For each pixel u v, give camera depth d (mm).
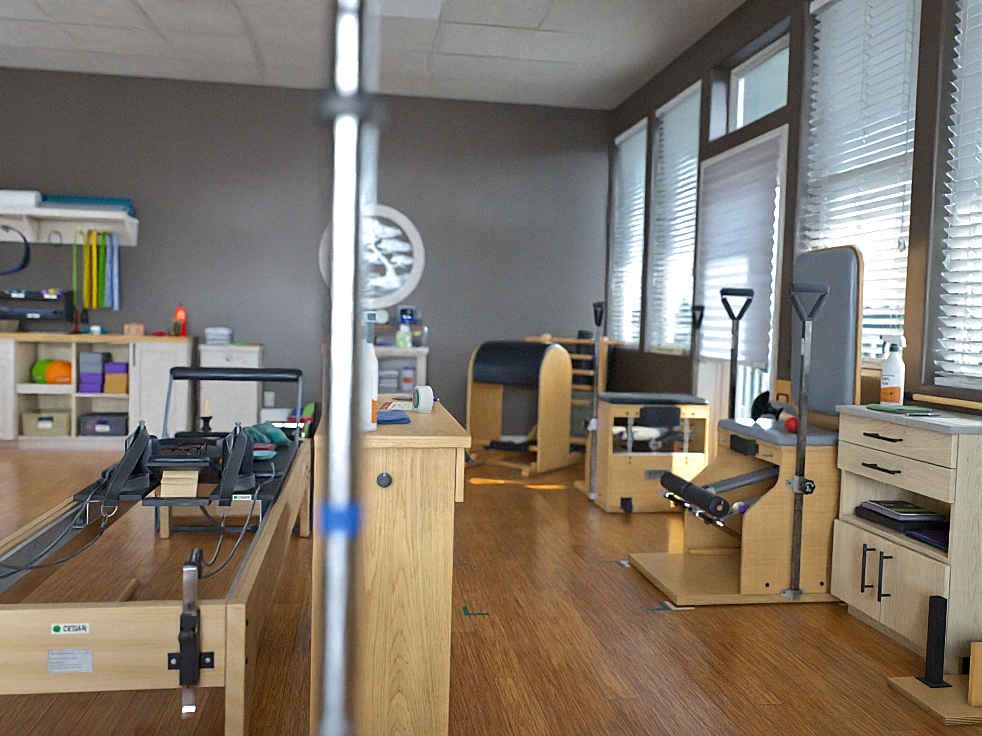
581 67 5995
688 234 5663
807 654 2722
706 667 2594
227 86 6640
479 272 7039
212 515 4240
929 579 2595
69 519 2514
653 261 6207
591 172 7140
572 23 5121
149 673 1688
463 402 7082
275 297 6791
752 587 3185
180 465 2621
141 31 5502
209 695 2306
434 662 1866
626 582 3426
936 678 2456
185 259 6665
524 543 3982
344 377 581
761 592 3192
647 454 4678
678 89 5652
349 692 596
